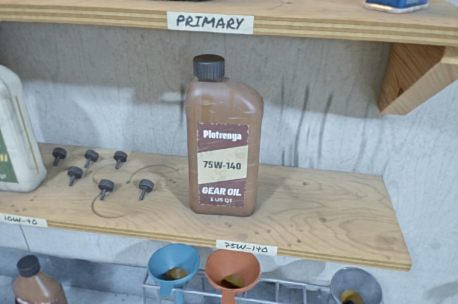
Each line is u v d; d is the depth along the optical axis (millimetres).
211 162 506
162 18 369
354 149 646
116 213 559
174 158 693
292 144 658
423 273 774
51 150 707
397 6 369
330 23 349
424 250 741
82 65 637
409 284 796
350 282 706
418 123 605
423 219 702
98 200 584
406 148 631
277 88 607
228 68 602
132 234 538
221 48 586
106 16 376
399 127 613
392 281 799
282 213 566
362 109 606
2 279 976
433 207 685
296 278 837
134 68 626
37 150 597
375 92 588
